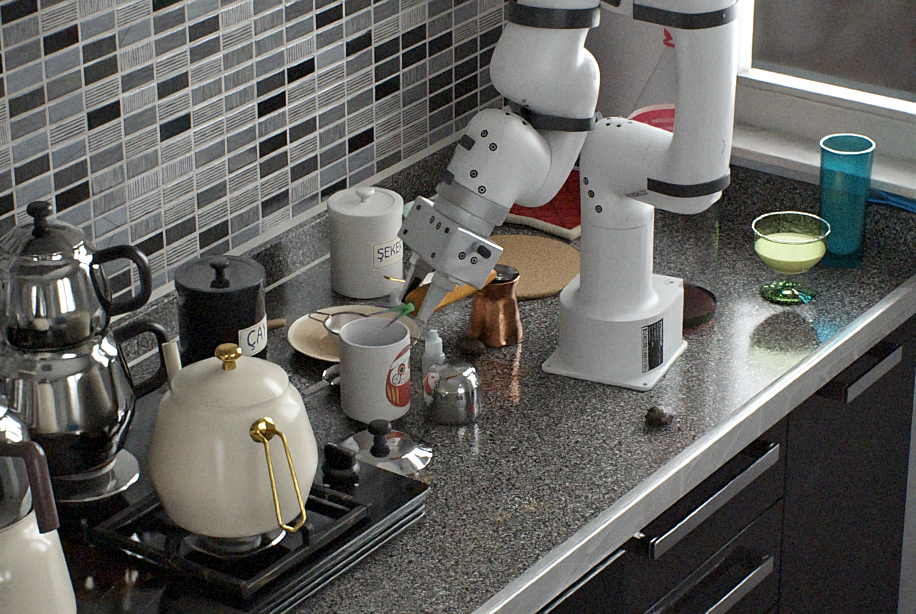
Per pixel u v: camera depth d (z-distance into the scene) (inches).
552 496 104.74
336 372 113.80
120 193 113.65
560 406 111.85
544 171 105.79
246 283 111.32
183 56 114.97
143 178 114.69
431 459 107.62
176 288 111.75
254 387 94.84
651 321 112.98
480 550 100.93
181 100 115.57
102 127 111.63
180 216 117.47
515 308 117.11
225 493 94.42
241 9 117.55
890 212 125.87
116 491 102.00
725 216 130.42
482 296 116.52
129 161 113.63
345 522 98.76
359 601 97.61
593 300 113.40
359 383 109.12
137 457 104.61
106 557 97.53
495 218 105.26
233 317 111.25
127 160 113.51
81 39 109.21
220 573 95.35
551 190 106.51
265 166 121.81
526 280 122.86
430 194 132.52
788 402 114.10
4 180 107.38
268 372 95.84
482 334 116.98
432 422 110.59
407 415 111.18
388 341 111.16
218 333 111.43
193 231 118.50
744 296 121.84
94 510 100.75
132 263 115.46
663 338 114.01
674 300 114.43
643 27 131.40
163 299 116.95
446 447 108.56
